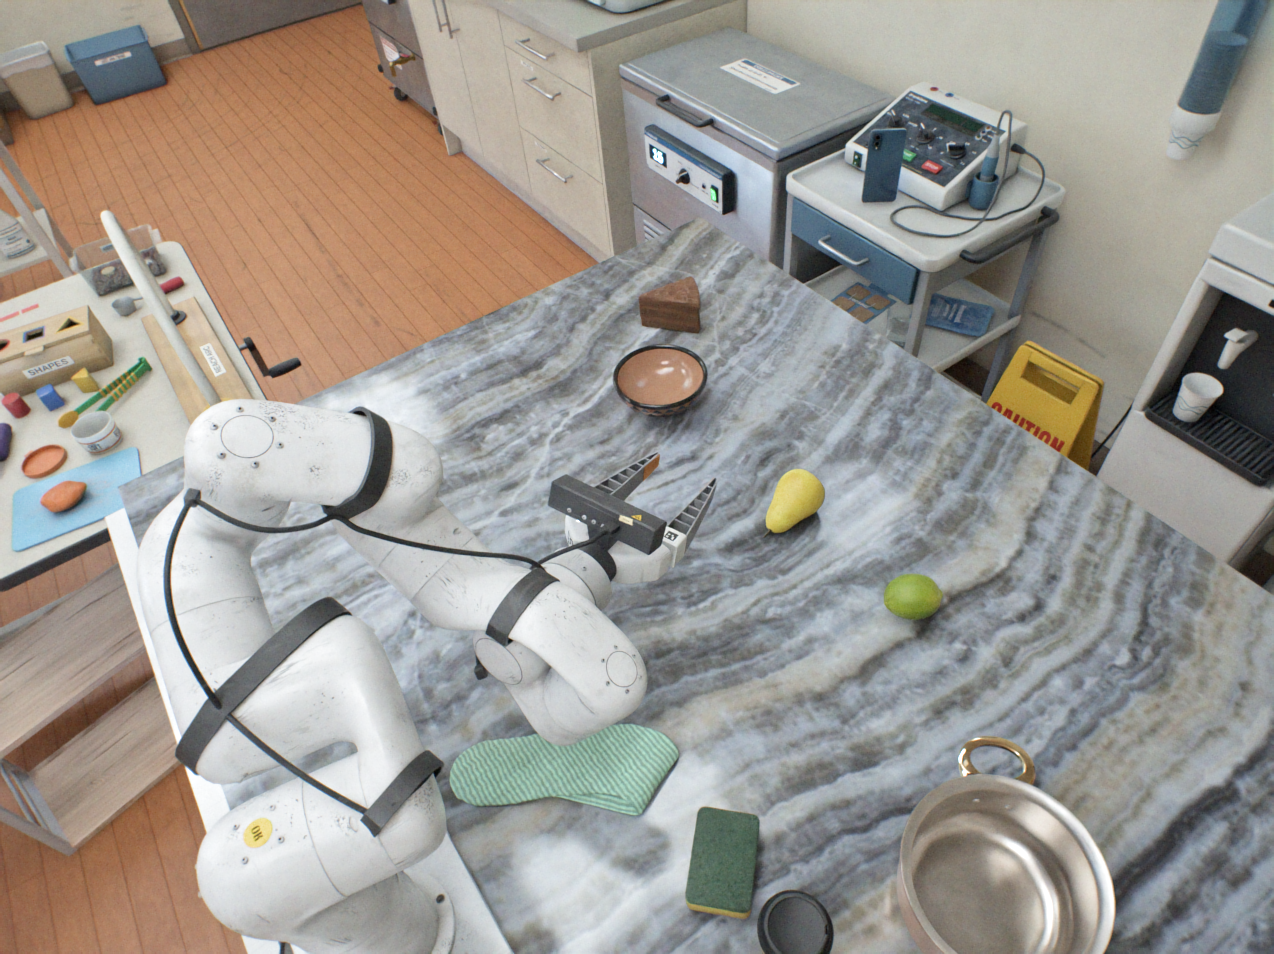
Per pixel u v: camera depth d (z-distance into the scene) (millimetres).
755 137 1950
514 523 1157
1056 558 1056
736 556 1093
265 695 591
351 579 1111
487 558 739
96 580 1770
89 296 1849
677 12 2397
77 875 1722
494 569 731
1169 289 1836
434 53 3320
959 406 1250
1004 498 1127
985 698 937
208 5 4794
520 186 3405
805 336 1385
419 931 748
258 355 1871
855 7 2187
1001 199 1789
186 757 590
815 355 1351
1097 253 1943
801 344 1371
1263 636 962
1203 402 1502
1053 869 796
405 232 3350
